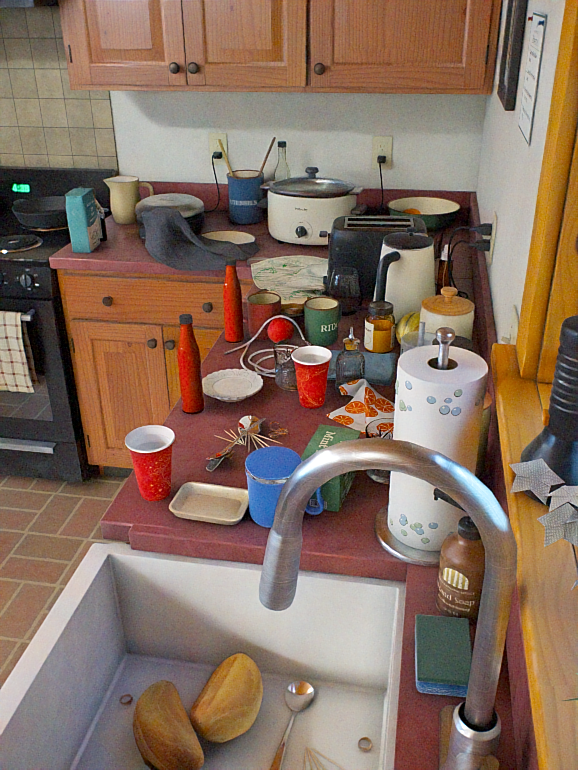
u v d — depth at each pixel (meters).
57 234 2.640
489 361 1.472
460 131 2.578
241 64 2.286
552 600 0.646
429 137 2.606
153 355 2.499
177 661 1.270
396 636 1.027
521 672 0.828
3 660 2.108
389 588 1.114
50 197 2.863
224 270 2.287
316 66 2.219
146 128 2.773
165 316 2.421
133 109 2.749
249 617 1.194
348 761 1.105
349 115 2.620
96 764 1.106
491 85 2.203
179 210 2.488
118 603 1.234
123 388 2.584
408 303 1.773
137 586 1.208
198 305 2.381
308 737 1.141
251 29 2.234
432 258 1.765
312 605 1.158
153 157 2.819
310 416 1.478
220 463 1.336
